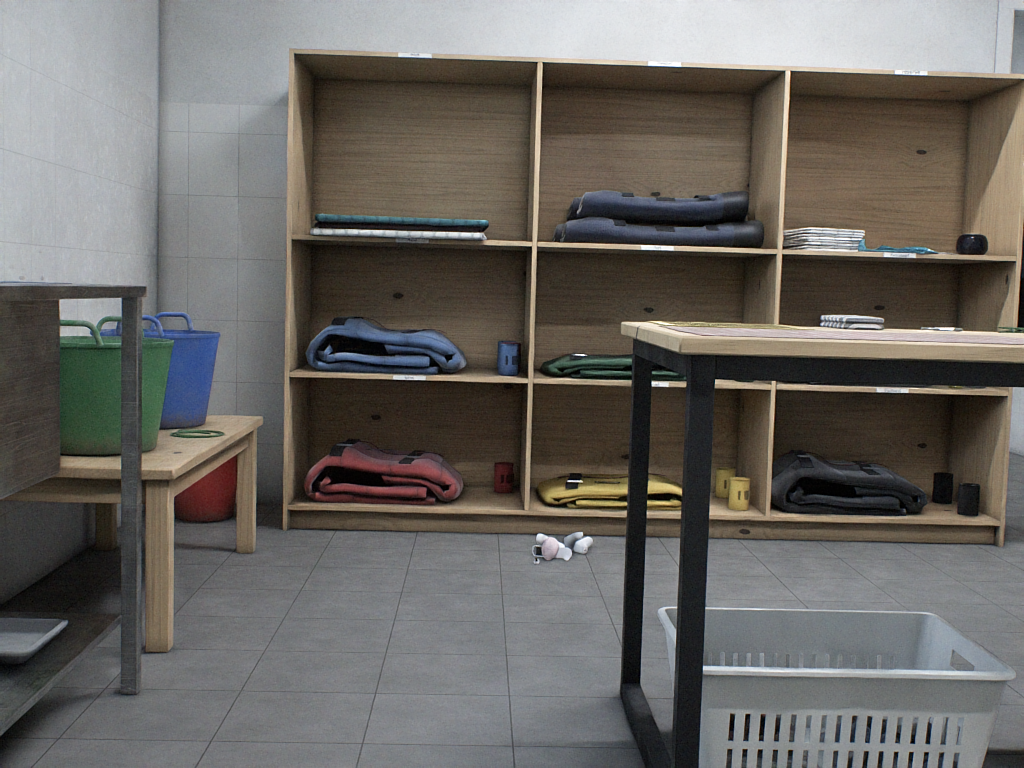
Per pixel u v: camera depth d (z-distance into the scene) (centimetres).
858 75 442.9
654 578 388.7
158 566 294.8
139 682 268.3
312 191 488.0
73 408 303.5
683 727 199.7
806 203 494.4
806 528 456.8
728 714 219.2
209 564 390.2
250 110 485.4
